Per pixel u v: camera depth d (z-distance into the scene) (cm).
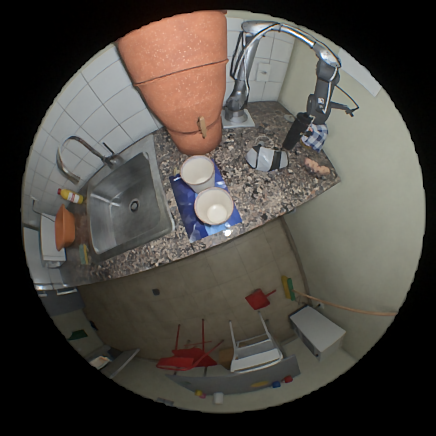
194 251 37.6
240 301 112.8
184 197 41.1
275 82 38.4
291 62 22.2
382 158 14.5
